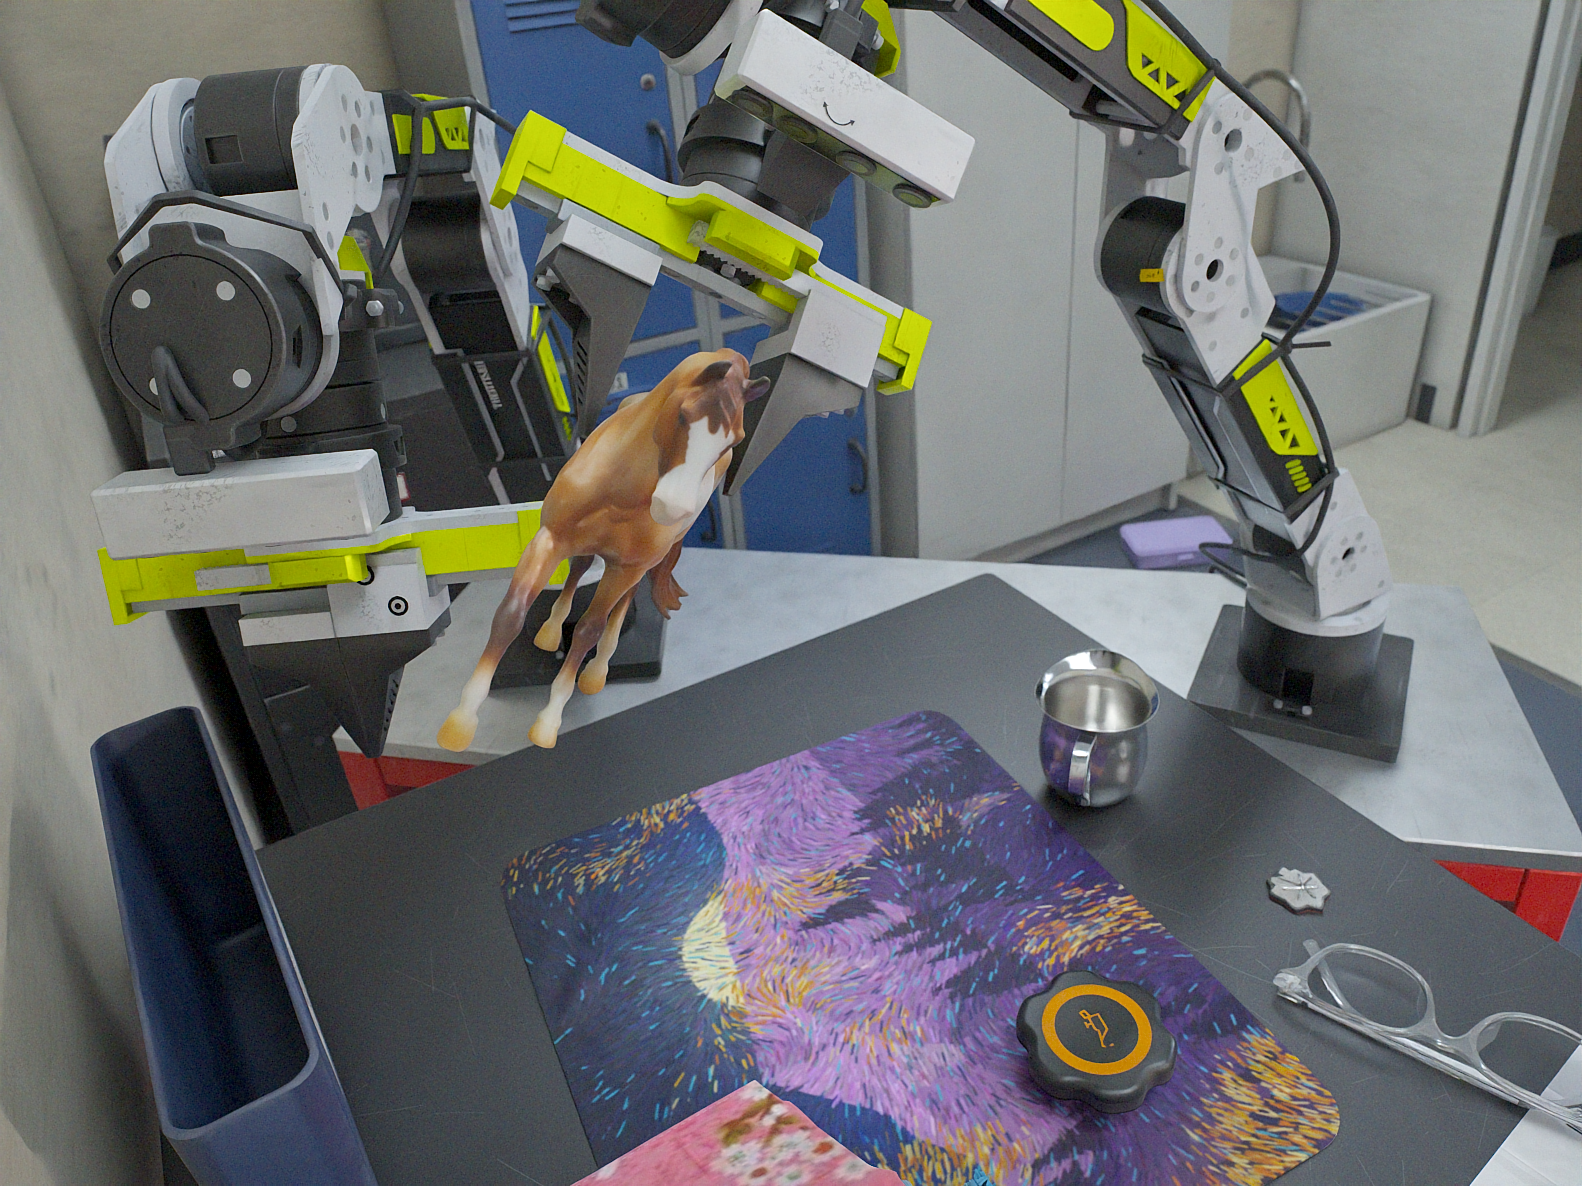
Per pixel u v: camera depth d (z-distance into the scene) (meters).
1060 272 2.045
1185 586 0.980
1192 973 0.554
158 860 0.569
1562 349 3.147
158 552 0.382
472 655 0.970
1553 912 0.710
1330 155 2.792
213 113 0.410
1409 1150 0.469
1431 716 0.807
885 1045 0.532
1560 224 3.686
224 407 0.376
